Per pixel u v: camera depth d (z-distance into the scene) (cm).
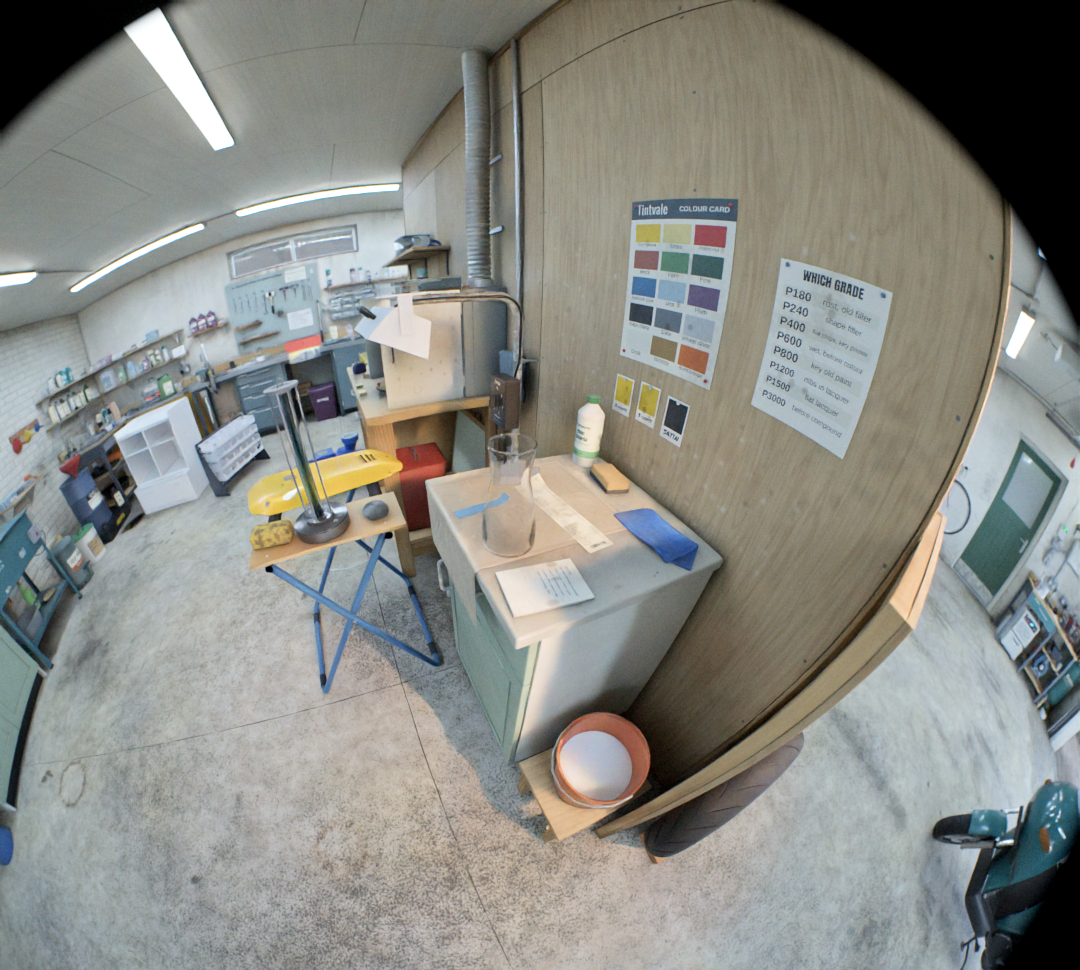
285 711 138.4
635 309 67.6
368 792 116.0
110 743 113.8
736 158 23.3
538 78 37.3
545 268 89.9
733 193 29.5
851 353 28.6
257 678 149.5
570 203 65.6
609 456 99.0
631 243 57.6
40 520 178.6
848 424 34.3
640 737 80.7
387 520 100.2
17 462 141.6
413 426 205.9
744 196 28.2
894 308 17.7
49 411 170.4
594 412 85.0
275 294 305.8
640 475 89.3
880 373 25.3
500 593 62.7
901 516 29.5
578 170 55.4
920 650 130.1
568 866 95.6
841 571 42.7
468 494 85.6
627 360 77.9
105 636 162.4
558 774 81.3
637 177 43.8
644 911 80.2
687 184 35.8
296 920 78.6
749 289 39.9
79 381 218.3
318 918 80.5
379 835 104.7
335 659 129.9
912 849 53.4
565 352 99.9
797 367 39.1
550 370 111.2
